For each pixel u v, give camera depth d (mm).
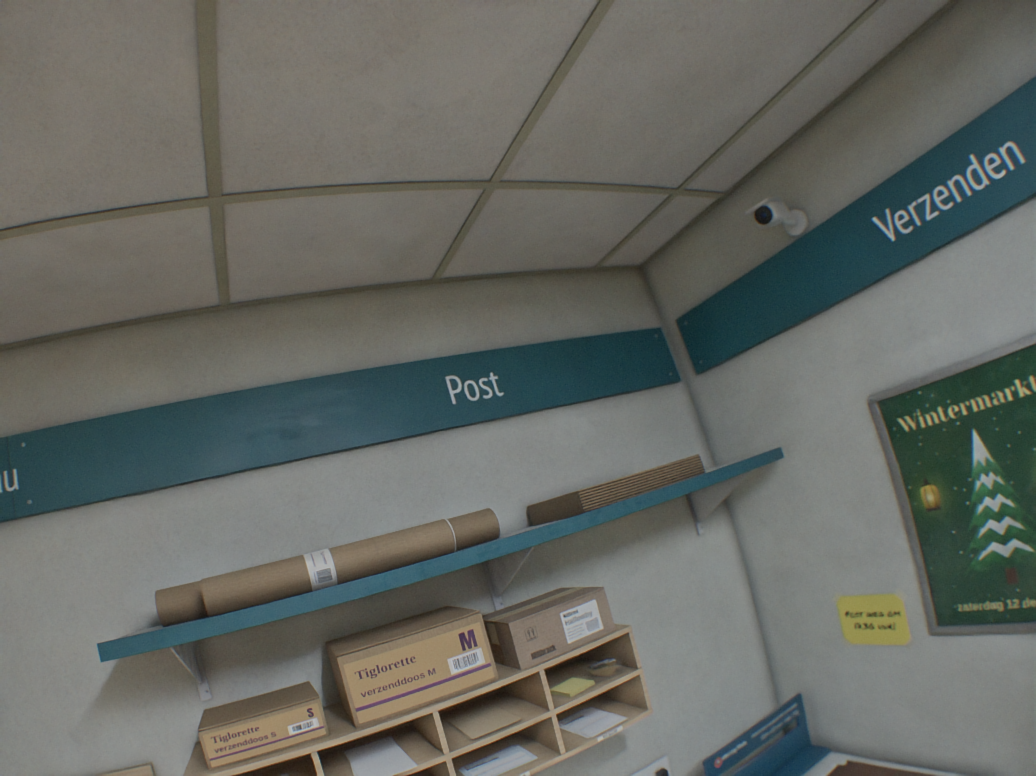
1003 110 642
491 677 1047
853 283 1080
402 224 1202
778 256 1262
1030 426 753
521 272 1609
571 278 1686
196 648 1125
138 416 1203
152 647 845
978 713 882
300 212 1056
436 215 1200
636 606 1452
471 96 848
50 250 906
